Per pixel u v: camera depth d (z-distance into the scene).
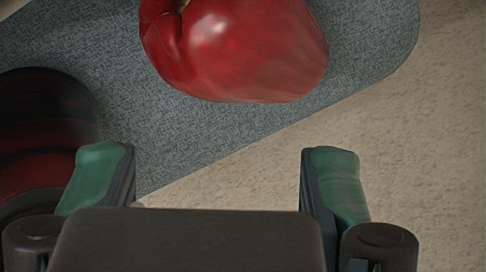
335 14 0.424
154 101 0.426
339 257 0.196
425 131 0.673
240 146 0.454
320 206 0.208
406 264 0.189
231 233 0.120
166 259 0.113
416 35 0.445
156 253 0.115
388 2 0.427
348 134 0.698
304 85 0.390
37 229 0.193
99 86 0.414
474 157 0.640
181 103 0.430
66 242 0.117
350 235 0.194
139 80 0.418
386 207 0.638
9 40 0.391
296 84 0.384
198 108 0.434
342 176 0.221
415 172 0.650
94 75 0.411
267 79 0.365
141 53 0.410
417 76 0.715
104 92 0.417
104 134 0.429
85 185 0.214
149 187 0.453
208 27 0.346
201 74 0.354
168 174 0.450
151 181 0.450
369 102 0.714
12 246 0.189
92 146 0.233
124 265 0.112
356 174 0.225
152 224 0.121
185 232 0.120
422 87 0.705
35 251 0.187
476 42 0.718
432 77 0.708
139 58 0.412
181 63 0.355
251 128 0.447
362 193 0.216
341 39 0.432
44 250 0.188
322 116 0.721
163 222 0.122
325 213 0.205
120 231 0.119
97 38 0.401
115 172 0.222
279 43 0.355
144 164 0.444
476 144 0.648
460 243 0.596
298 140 0.712
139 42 0.407
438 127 0.671
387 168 0.662
